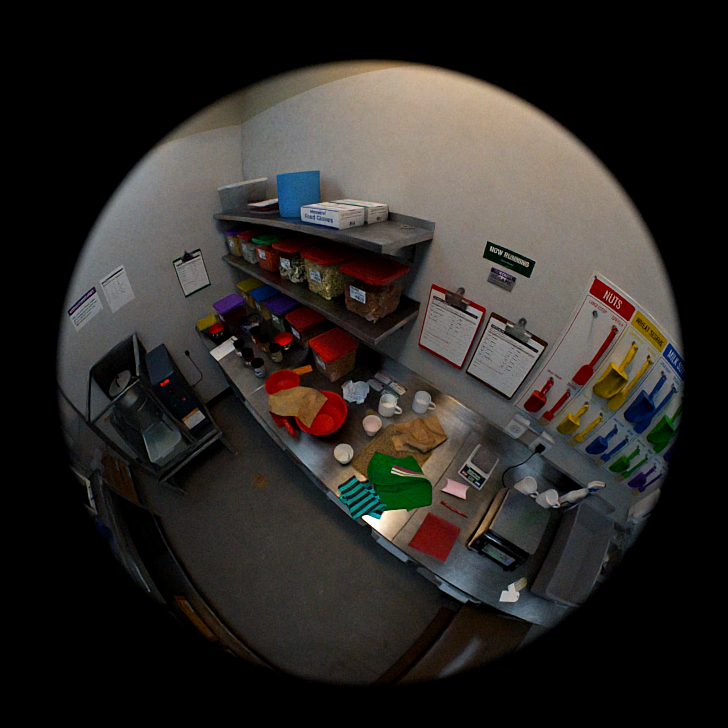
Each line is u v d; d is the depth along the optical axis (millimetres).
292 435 1030
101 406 1085
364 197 831
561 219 439
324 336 1261
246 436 1979
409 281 950
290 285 1105
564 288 549
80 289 635
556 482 897
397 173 680
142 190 692
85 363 863
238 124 861
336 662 767
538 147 336
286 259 1029
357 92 481
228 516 1478
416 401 1146
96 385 1003
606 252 386
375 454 1009
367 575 1298
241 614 946
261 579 1190
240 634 805
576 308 542
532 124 286
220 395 2174
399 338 1184
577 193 351
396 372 1317
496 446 1064
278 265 1097
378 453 1019
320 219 699
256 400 1187
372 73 378
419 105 437
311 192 803
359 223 722
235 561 1245
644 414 436
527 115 270
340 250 946
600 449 642
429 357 1117
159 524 1264
